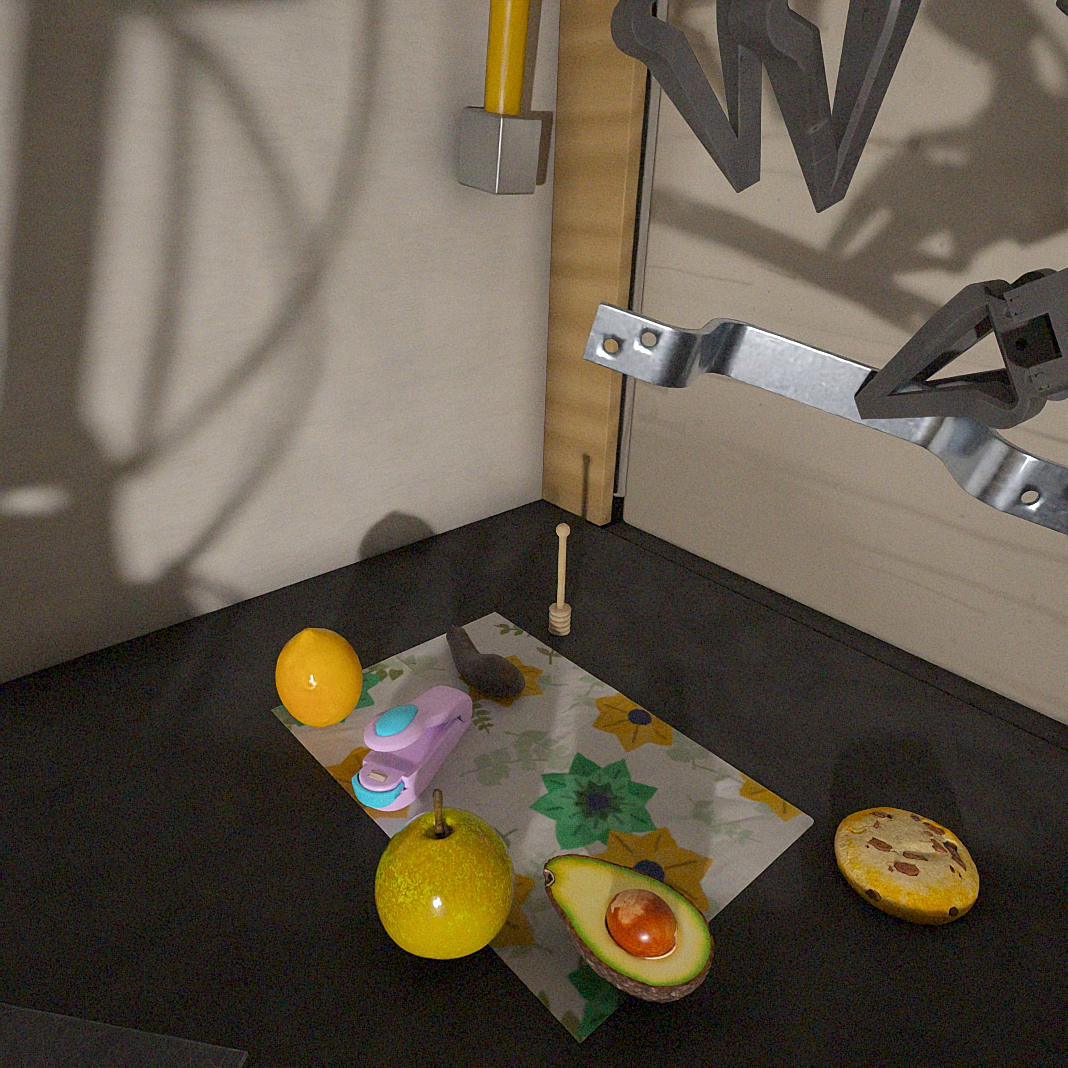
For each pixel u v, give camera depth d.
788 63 0.225
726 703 0.660
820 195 0.264
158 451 0.668
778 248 0.716
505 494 0.966
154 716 0.622
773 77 0.237
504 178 0.725
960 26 0.567
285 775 0.570
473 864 0.427
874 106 0.245
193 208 0.621
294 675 0.570
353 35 0.657
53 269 0.573
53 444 0.613
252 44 0.609
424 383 0.828
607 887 0.453
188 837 0.518
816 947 0.462
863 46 0.235
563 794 0.561
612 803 0.556
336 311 0.733
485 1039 0.409
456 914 0.418
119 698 0.639
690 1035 0.415
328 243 0.705
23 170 0.542
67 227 0.570
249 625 0.738
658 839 0.528
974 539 0.660
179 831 0.522
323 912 0.472
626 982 0.406
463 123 0.732
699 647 0.731
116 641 0.701
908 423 0.360
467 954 0.431
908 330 0.652
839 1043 0.413
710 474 0.843
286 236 0.678
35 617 0.648
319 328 0.727
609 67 0.759
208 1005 0.420
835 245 0.677
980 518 0.651
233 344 0.679
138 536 0.682
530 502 1.002
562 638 0.737
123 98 0.565
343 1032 0.410
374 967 0.442
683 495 0.879
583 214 0.833
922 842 0.508
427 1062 0.398
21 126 0.533
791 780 0.583
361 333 0.758
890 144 0.623
